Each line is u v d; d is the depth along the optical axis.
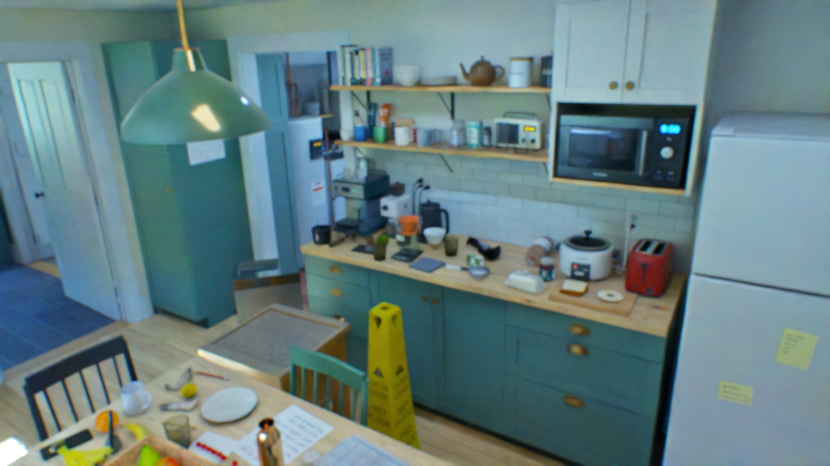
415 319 2.836
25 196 5.389
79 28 3.588
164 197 3.781
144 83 3.537
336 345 2.704
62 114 3.830
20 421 3.108
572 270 2.518
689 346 1.924
